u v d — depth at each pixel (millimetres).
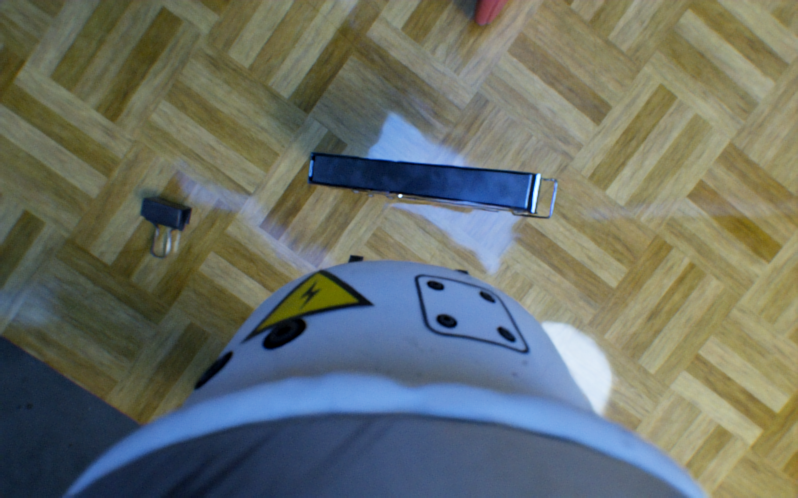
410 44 306
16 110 299
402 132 312
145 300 316
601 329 333
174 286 316
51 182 305
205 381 52
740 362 341
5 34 294
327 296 62
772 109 321
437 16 304
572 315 331
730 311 336
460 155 315
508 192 191
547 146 317
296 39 302
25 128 300
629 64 313
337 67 305
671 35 313
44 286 312
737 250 331
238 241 315
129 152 305
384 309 57
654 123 319
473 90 311
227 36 300
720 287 334
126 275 314
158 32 298
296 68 304
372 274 69
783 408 347
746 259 332
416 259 322
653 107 317
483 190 196
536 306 329
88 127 302
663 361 338
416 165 211
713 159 323
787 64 318
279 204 313
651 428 344
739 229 330
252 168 310
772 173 326
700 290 333
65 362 318
